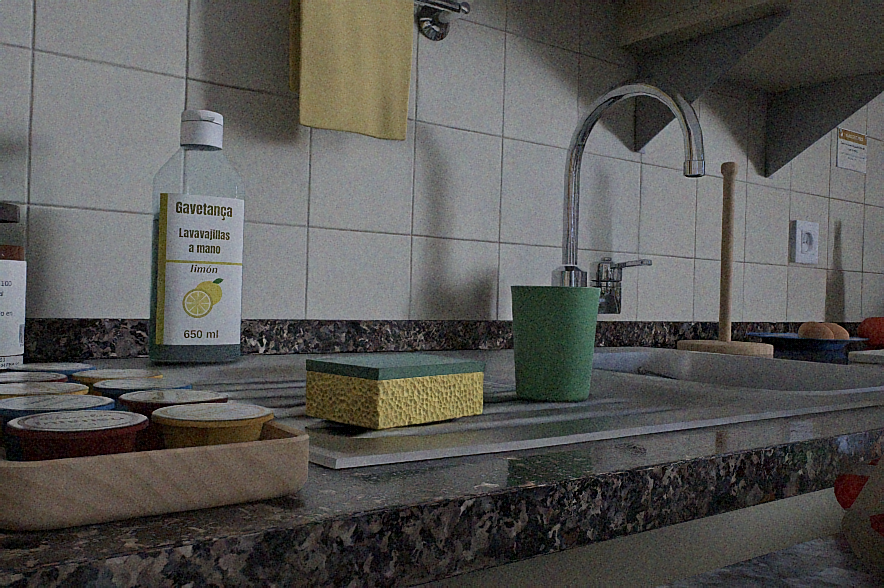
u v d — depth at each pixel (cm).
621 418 47.3
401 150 101.3
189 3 84.9
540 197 115.7
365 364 45.7
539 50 115.1
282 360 78.8
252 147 89.4
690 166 87.0
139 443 31.8
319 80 85.6
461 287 107.4
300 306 93.2
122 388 34.8
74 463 23.6
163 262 71.1
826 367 92.1
